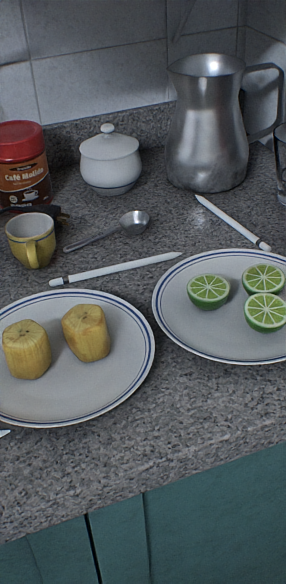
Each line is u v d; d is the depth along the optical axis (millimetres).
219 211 797
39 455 505
